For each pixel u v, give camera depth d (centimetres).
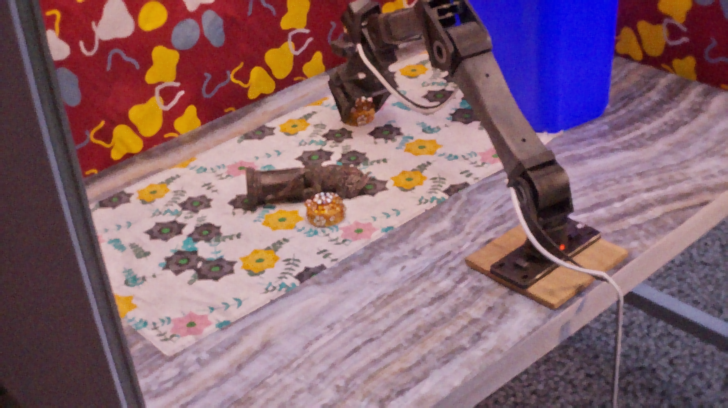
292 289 160.7
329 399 138.2
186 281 165.0
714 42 202.6
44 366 119.2
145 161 202.1
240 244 172.9
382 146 197.8
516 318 149.3
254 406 138.3
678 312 235.1
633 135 192.8
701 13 202.1
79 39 187.2
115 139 200.3
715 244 296.1
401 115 208.3
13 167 94.7
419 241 168.9
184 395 141.4
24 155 90.4
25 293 111.2
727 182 175.4
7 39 81.5
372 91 197.8
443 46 160.0
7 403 217.7
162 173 196.9
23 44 80.0
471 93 159.4
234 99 216.6
